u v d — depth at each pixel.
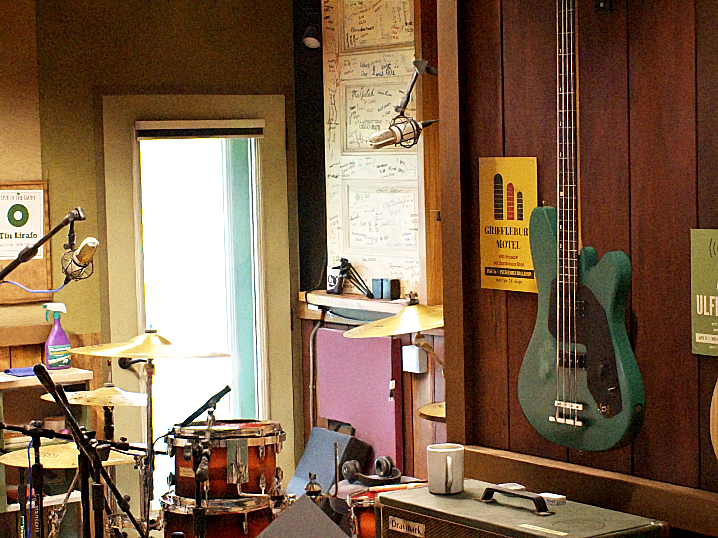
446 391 4.098
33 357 7.082
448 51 4.012
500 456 3.917
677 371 3.515
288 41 7.725
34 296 7.064
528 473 3.841
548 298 3.663
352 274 7.462
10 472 7.022
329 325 7.652
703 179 3.423
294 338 7.816
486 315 3.999
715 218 3.404
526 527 3.367
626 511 3.594
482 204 3.982
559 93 3.586
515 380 3.931
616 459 3.676
